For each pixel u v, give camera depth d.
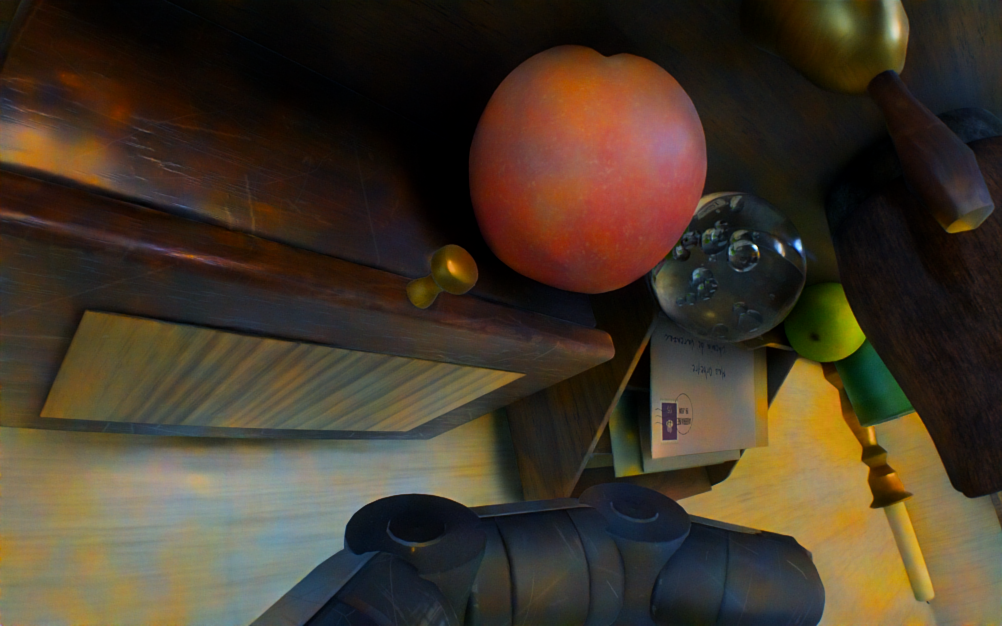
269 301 0.125
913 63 0.211
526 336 0.183
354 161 0.160
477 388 0.220
